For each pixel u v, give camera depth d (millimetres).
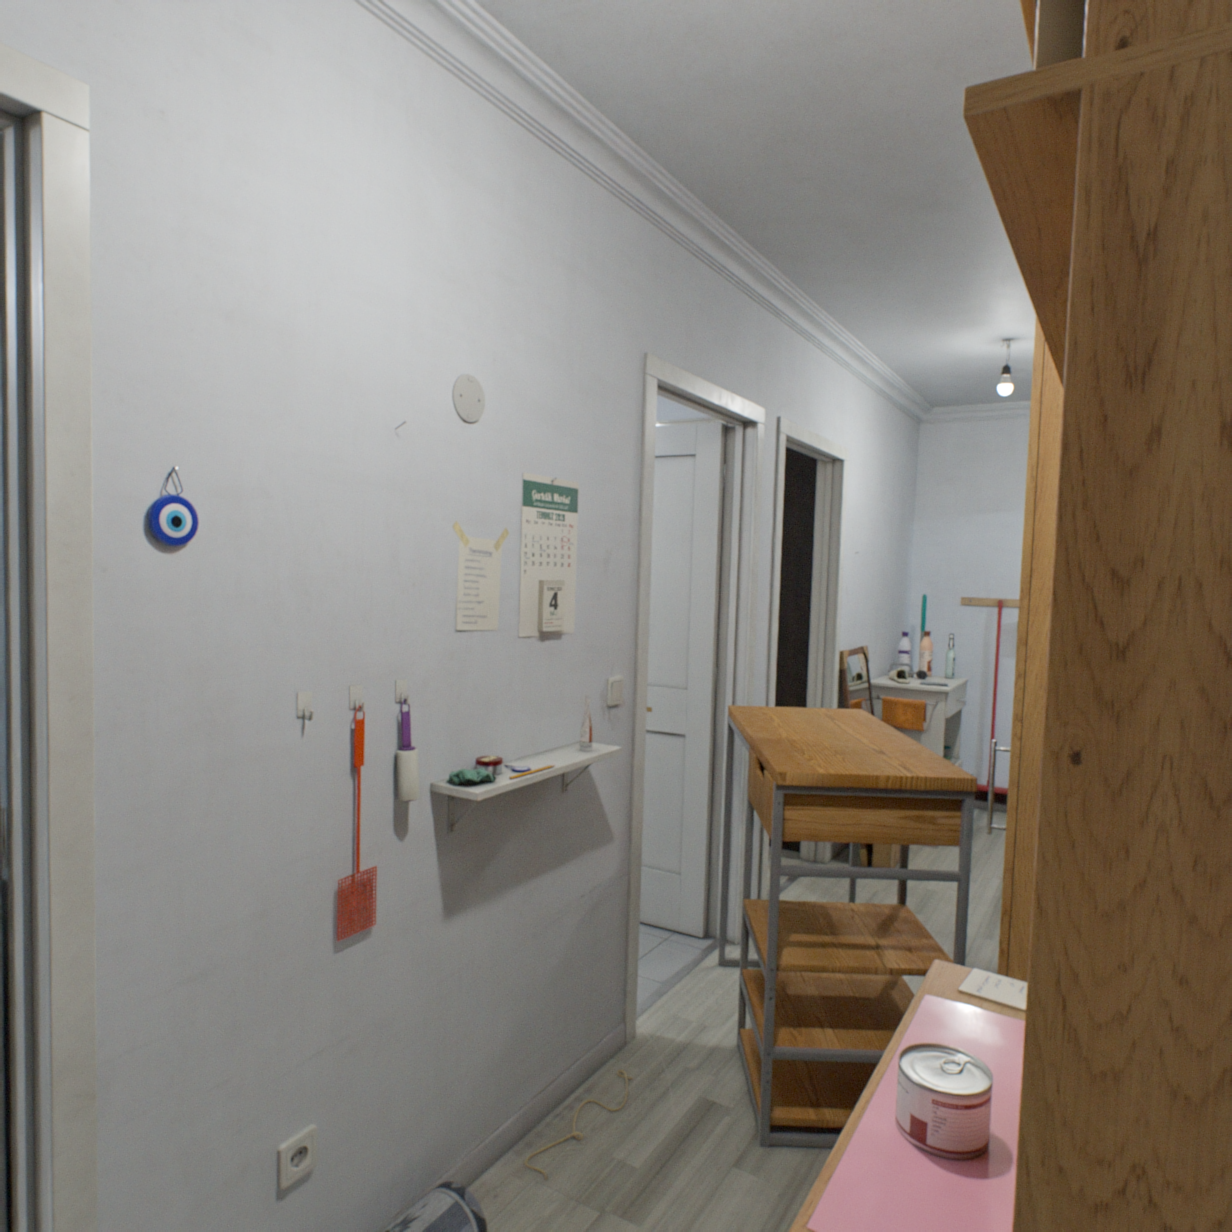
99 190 1206
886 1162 762
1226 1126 513
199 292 1341
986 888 4101
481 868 2018
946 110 2019
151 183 1267
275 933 1531
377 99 1621
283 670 1514
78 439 1188
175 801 1355
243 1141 1499
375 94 1616
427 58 1724
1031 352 4118
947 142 2166
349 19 1555
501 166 1936
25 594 1198
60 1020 1211
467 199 1847
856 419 4422
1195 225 505
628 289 2433
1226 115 496
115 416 1242
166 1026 1363
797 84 1931
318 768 1592
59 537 1174
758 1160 2149
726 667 3381
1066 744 550
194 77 1314
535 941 2224
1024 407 5280
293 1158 1593
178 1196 1398
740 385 3140
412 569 1770
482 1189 2020
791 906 2576
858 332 3870
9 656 1236
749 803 2607
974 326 3725
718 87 1952
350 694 1644
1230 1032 511
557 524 2196
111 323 1230
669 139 2194
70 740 1201
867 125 2097
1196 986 519
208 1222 1448
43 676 1175
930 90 1938
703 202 2561
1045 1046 563
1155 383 518
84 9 1176
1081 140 534
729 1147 2194
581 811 2378
